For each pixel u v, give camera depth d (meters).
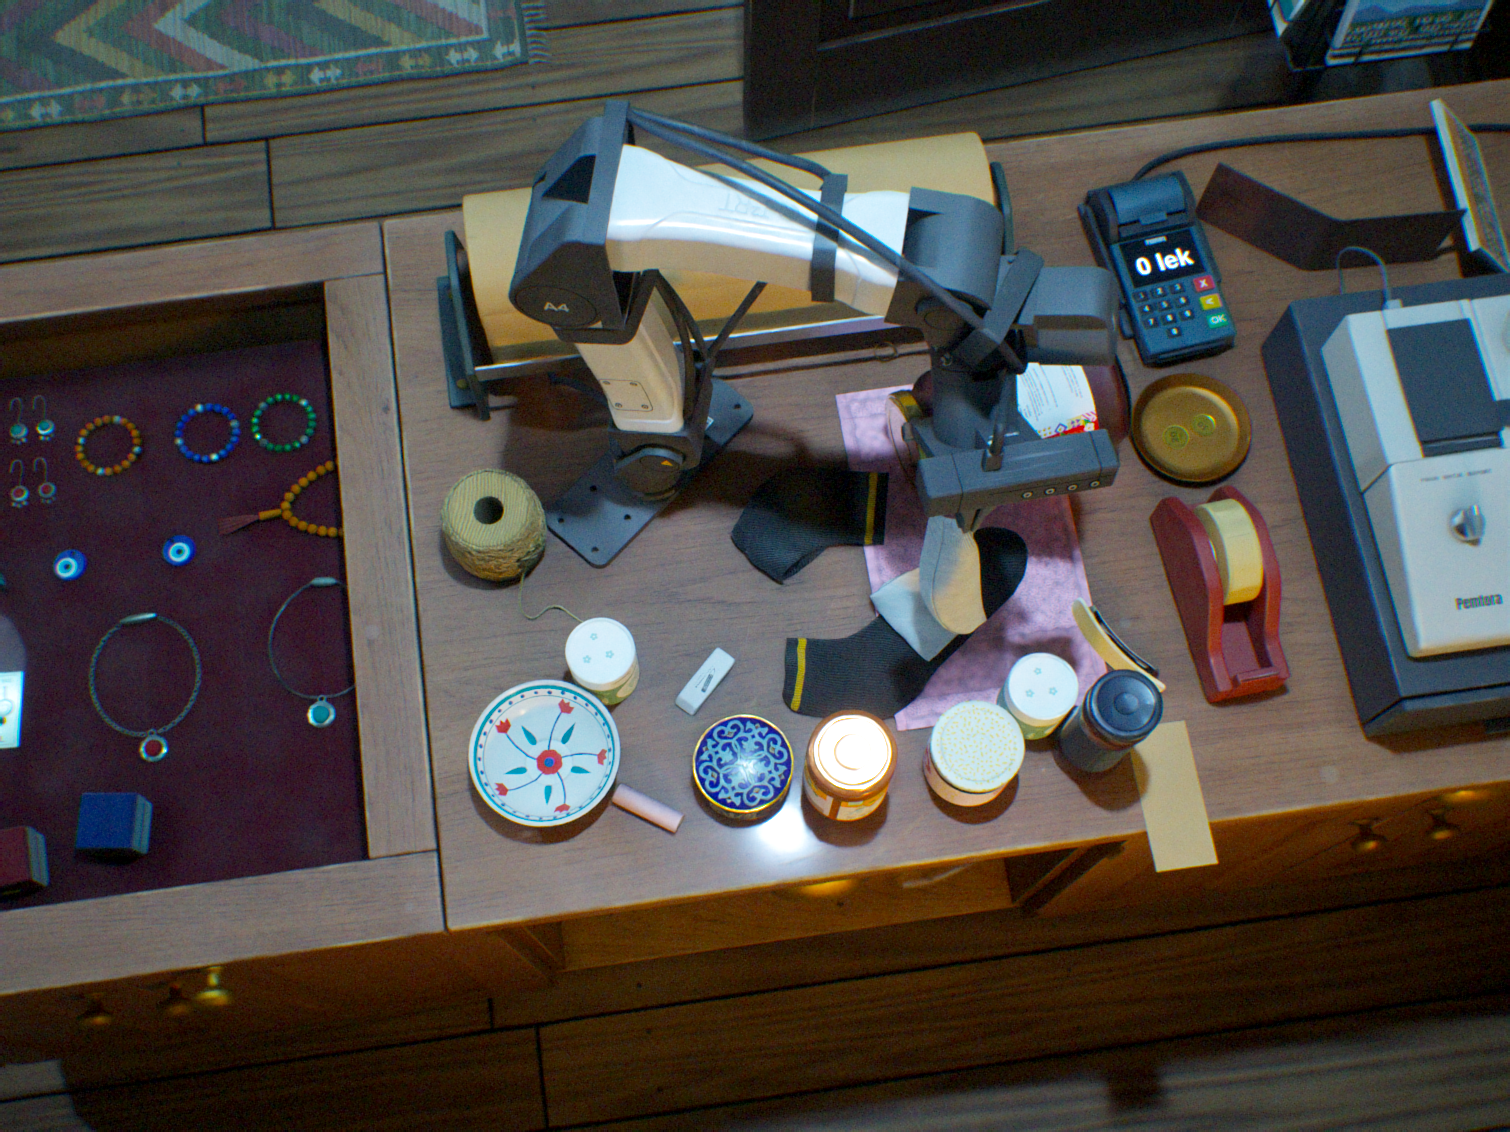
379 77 2.664
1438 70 2.221
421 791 1.380
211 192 2.606
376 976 1.771
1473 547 1.287
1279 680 1.369
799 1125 2.175
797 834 1.367
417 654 1.417
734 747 1.348
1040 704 1.325
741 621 1.424
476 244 1.335
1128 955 2.240
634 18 2.707
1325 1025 2.211
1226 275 1.523
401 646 1.418
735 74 2.668
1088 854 1.750
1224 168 1.458
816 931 2.141
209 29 2.694
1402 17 1.705
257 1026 2.070
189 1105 2.187
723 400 1.476
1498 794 1.481
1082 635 1.413
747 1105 2.184
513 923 1.353
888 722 1.396
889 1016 2.217
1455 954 2.238
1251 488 1.458
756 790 1.338
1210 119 1.573
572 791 1.364
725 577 1.436
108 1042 2.047
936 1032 2.211
